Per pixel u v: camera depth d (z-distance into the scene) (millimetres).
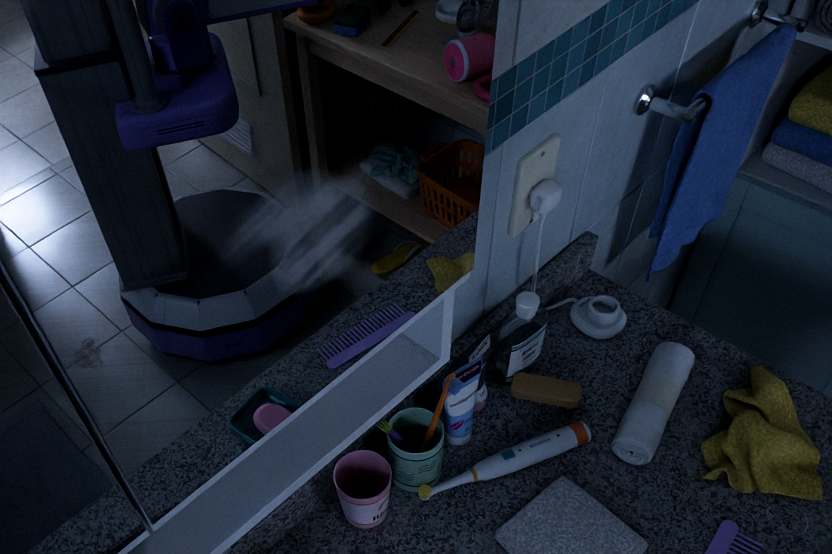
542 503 958
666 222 1172
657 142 1176
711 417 1029
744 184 1465
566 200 1062
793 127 1380
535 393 1041
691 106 1016
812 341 1568
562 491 965
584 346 1125
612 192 1163
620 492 974
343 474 962
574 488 968
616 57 929
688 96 1159
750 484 949
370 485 998
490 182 886
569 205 1079
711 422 1024
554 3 772
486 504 982
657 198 1321
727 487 963
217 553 662
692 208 1214
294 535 982
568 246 1164
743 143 1219
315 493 976
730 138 1144
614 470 994
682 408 1042
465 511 979
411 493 1003
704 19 1045
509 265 1051
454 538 958
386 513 982
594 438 1027
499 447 1033
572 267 1161
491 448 1033
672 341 1114
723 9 1070
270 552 971
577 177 1045
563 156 979
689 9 996
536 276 1060
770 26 1235
